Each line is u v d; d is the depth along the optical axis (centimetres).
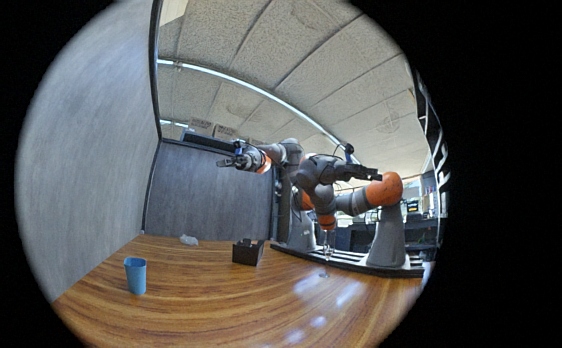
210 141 181.1
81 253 19.1
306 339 12.3
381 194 35.2
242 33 69.1
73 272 13.2
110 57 14.4
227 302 29.5
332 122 163.5
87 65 9.1
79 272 15.7
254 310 25.9
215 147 198.3
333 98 119.5
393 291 11.5
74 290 9.9
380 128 125.1
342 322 13.1
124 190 54.2
